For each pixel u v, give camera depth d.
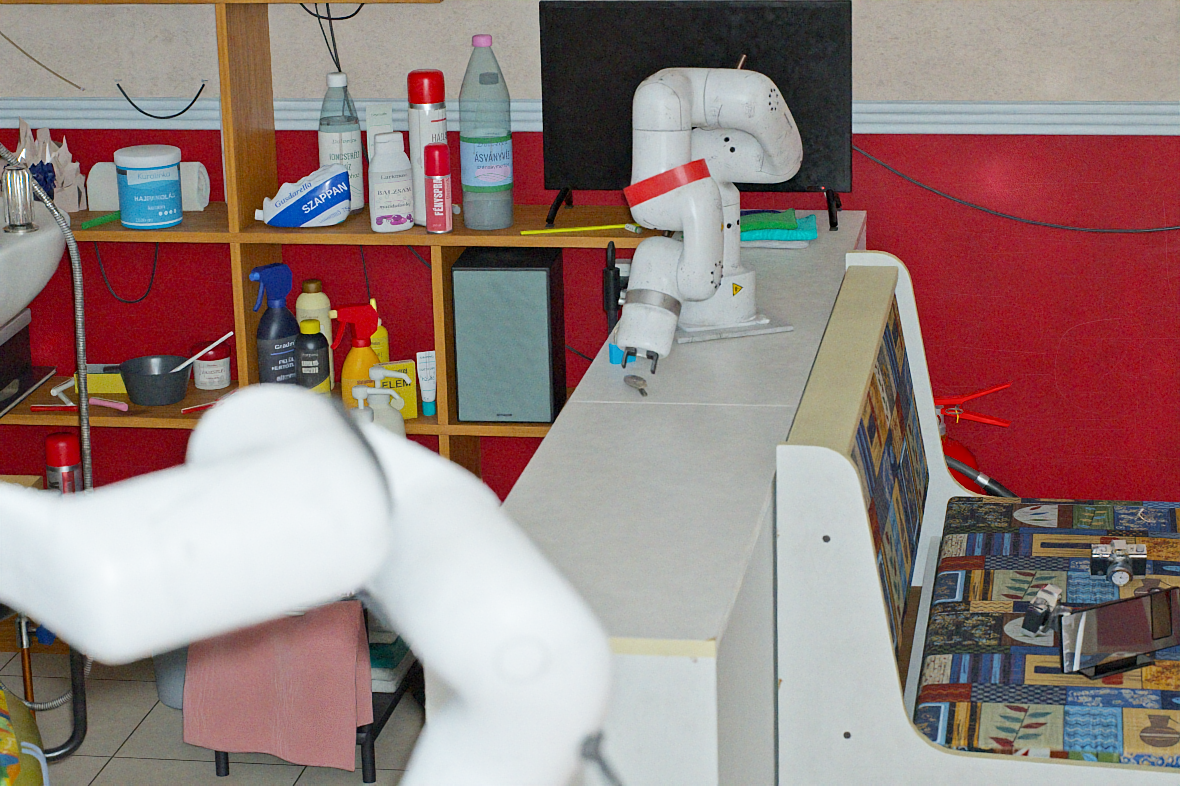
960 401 4.703
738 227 4.057
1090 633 3.629
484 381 4.790
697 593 3.011
